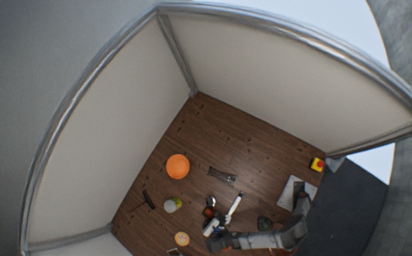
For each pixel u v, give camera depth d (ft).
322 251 3.384
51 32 1.029
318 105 1.603
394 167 3.499
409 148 2.873
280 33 1.005
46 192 1.092
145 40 1.697
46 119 1.455
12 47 0.624
